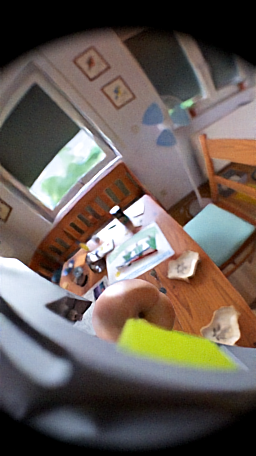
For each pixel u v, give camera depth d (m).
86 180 1.253
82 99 0.697
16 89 0.521
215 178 0.599
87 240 1.576
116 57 0.507
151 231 0.545
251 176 1.030
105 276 0.561
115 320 0.079
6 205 1.035
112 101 0.749
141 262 0.481
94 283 0.581
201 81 0.729
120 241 0.645
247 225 0.500
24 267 0.055
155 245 0.487
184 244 0.407
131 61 0.582
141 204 0.715
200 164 1.240
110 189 1.202
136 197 1.307
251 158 0.320
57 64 0.453
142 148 1.089
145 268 0.453
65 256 1.559
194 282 0.316
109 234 0.754
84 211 1.276
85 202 1.219
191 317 0.267
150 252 0.471
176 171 1.307
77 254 0.887
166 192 1.436
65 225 1.313
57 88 0.648
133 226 0.639
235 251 0.494
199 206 1.321
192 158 1.233
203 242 0.629
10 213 1.116
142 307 0.093
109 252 0.649
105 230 0.817
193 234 0.701
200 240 0.648
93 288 0.563
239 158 0.371
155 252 0.467
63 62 0.455
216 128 0.925
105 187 1.177
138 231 0.601
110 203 1.293
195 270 0.334
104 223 1.409
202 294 0.284
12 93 0.526
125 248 0.588
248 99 0.771
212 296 0.264
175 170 1.298
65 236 1.397
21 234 1.308
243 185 0.442
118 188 1.214
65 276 0.820
